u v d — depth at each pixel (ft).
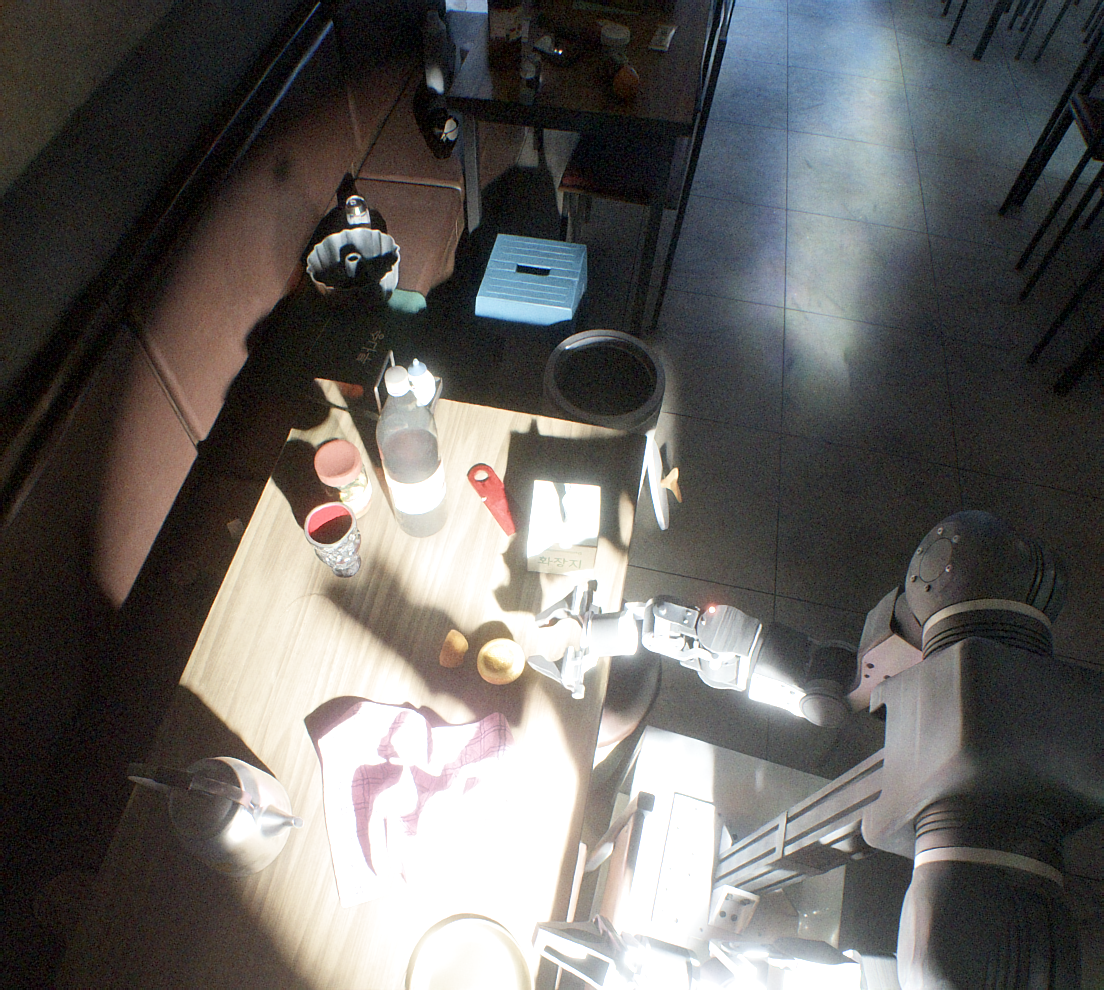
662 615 2.705
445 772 3.215
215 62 4.571
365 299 5.634
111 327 3.915
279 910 2.993
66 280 3.744
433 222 6.375
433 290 6.645
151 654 4.544
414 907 2.983
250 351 5.341
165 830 3.155
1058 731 1.452
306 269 5.649
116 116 3.824
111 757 4.249
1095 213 8.230
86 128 3.633
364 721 3.242
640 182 6.490
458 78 5.862
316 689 3.430
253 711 3.392
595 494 3.528
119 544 4.250
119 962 2.917
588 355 5.524
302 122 5.373
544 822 3.119
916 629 2.013
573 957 1.852
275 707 3.397
